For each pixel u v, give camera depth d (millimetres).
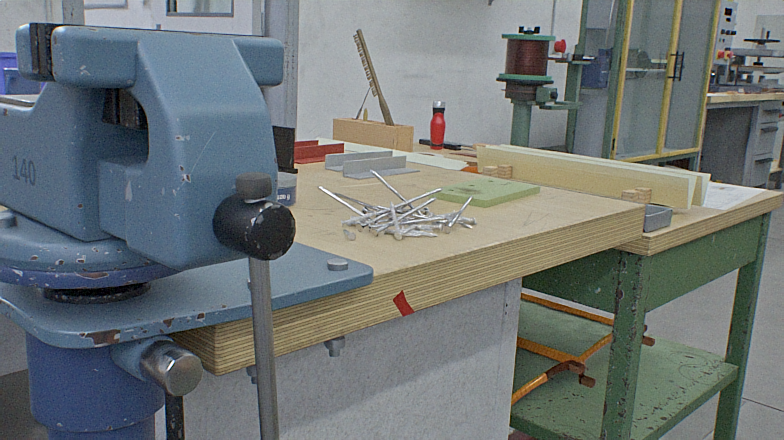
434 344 1012
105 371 514
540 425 1262
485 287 780
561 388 1404
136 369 491
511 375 1167
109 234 479
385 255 713
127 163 453
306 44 3193
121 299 521
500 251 788
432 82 3833
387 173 1164
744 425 2248
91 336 466
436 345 1015
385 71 3570
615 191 1294
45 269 467
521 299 1903
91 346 468
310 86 3252
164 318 493
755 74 7053
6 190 529
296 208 898
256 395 796
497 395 1151
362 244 749
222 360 547
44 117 471
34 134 485
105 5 4393
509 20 4214
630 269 1109
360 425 930
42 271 468
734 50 6303
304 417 855
